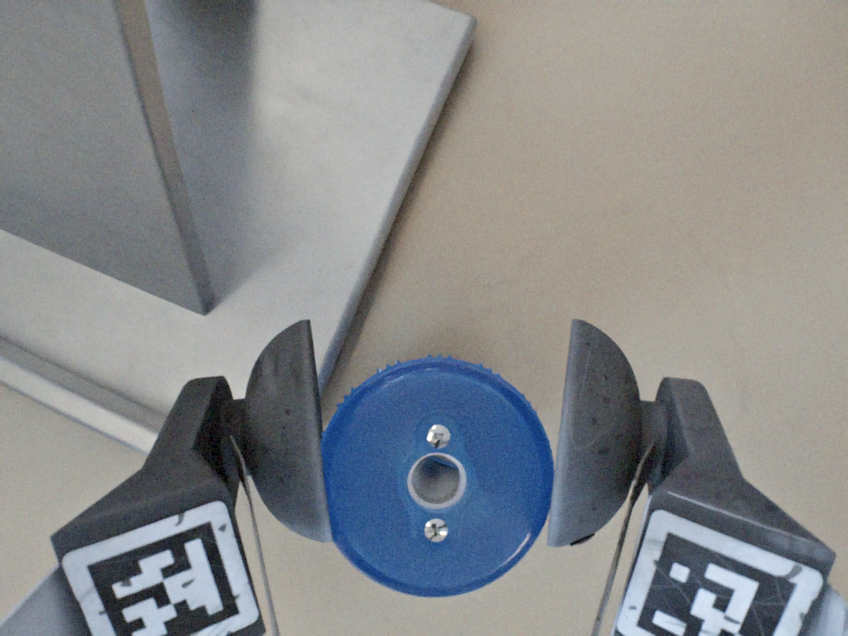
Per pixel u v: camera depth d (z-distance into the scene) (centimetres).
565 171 13.8
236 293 12.3
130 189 8.8
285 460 6.9
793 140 14.2
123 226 10.0
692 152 14.0
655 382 13.2
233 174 12.6
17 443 12.5
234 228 12.5
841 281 13.7
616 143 14.0
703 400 7.0
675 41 14.4
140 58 6.5
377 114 12.9
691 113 14.1
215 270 12.3
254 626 5.8
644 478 7.3
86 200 9.6
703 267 13.6
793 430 13.2
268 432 7.0
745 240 13.7
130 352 12.0
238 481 8.9
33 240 12.1
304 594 12.4
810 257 13.8
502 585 12.5
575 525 6.9
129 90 6.8
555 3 14.4
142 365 12.0
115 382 11.9
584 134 14.0
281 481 7.0
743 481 5.2
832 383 13.3
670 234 13.7
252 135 12.8
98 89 7.0
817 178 14.1
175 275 10.9
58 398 10.4
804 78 14.5
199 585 5.4
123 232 10.2
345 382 13.0
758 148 14.1
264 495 7.4
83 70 6.7
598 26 14.4
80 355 12.0
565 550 12.7
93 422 10.4
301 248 12.4
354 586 12.4
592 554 12.7
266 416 7.1
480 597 12.5
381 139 12.8
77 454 12.6
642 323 13.4
